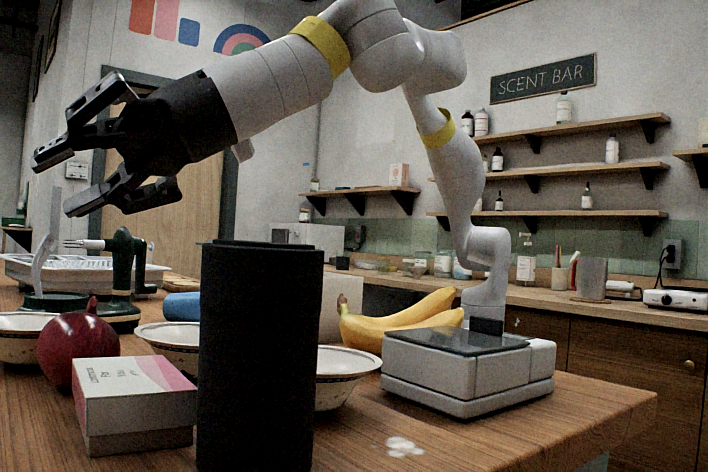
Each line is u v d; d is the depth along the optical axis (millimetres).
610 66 2184
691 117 1901
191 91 419
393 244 3291
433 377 469
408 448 382
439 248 2975
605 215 2078
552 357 528
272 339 302
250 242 306
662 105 1995
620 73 2146
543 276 2403
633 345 1511
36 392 436
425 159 3106
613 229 2149
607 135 2191
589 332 1634
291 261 306
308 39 446
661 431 1418
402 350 505
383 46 462
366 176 3551
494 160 2595
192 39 3386
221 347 303
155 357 440
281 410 305
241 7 3603
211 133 429
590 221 2239
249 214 3706
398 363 508
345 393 438
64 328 434
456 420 452
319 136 4044
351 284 807
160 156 437
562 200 2363
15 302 913
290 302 306
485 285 987
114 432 327
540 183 2464
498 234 988
